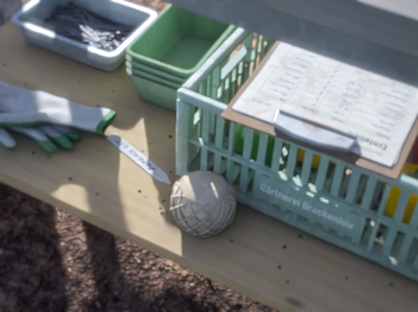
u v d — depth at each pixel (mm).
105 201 1073
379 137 935
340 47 682
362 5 598
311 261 1012
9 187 1409
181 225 1018
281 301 964
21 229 1317
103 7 1368
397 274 1002
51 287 1230
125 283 1244
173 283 1238
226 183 1013
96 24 1351
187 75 1137
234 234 1039
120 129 1182
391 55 661
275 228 1050
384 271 1005
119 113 1208
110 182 1100
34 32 1292
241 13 713
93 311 1209
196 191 998
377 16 598
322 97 986
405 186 893
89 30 1333
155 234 1034
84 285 1242
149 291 1237
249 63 1172
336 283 987
